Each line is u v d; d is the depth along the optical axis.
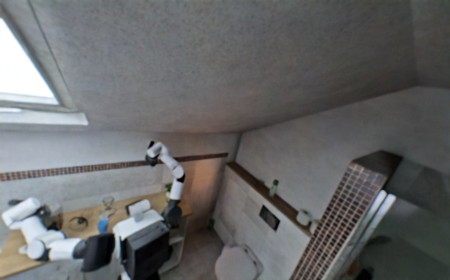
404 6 0.383
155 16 0.338
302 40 0.464
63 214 1.314
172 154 1.736
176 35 0.395
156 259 0.925
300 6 0.352
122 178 1.508
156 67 0.516
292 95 0.925
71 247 0.800
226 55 0.494
